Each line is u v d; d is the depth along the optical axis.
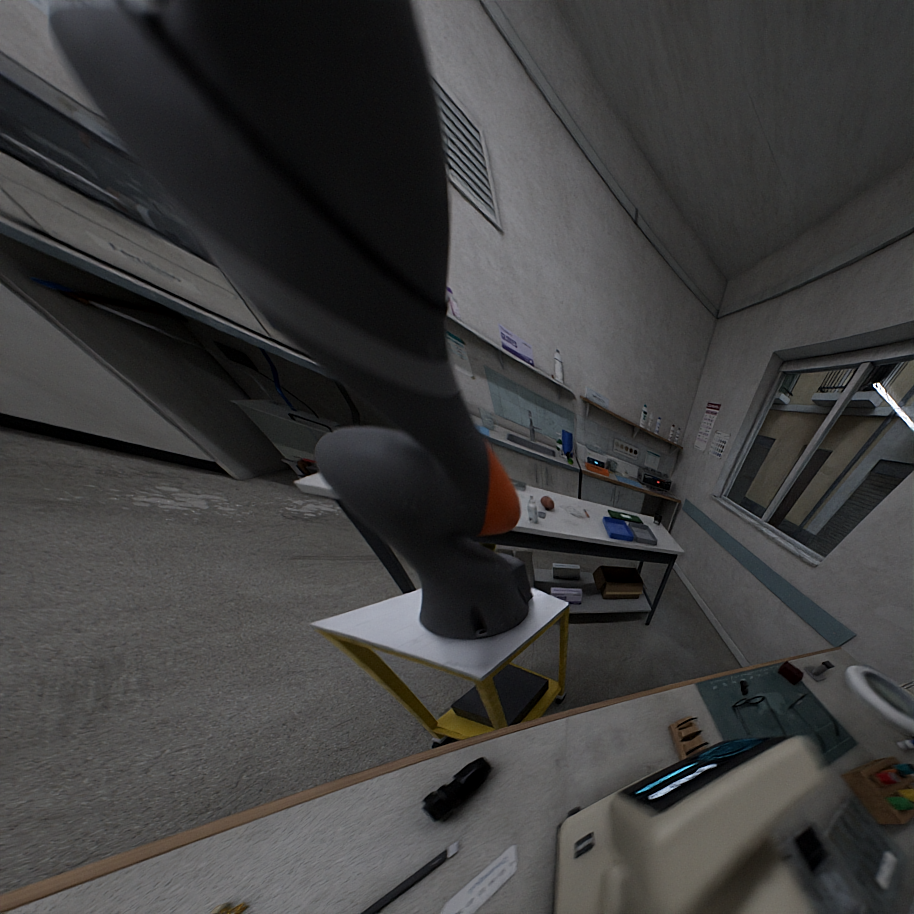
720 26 1.353
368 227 0.251
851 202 1.555
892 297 1.345
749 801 0.137
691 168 1.804
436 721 0.943
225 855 0.332
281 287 0.264
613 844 0.166
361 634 0.549
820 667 0.964
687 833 0.115
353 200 0.244
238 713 1.029
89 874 0.322
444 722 0.961
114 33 0.229
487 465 0.424
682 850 0.111
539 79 1.703
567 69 1.730
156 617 1.200
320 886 0.326
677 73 1.530
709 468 2.580
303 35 0.215
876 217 1.448
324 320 0.274
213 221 0.250
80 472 1.612
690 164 1.791
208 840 0.338
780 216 1.754
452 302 1.895
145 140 0.238
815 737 0.729
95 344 1.573
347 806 0.364
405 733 1.070
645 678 1.679
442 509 0.427
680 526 3.161
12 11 1.503
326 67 0.220
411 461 0.394
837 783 0.643
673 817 0.119
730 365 2.308
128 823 0.856
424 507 0.415
